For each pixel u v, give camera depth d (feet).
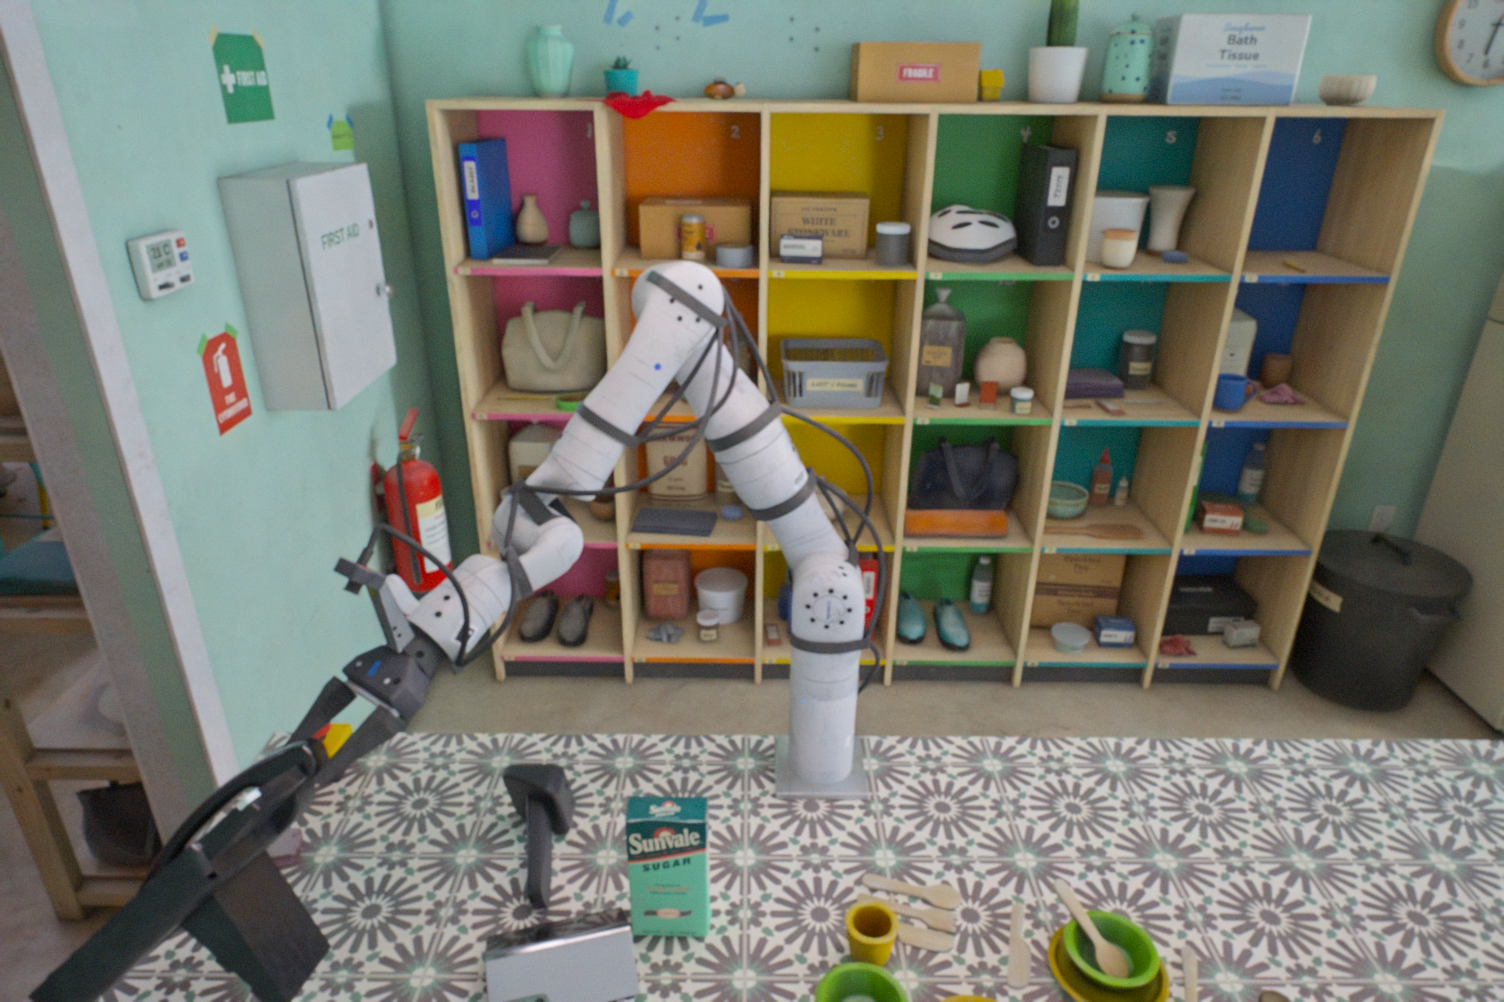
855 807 4.275
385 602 3.100
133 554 5.232
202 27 5.716
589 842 4.068
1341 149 8.807
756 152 8.873
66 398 4.858
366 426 8.195
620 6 8.406
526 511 3.481
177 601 5.461
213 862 2.496
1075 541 9.320
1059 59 7.930
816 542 4.109
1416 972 3.511
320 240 6.220
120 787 6.985
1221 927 3.690
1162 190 8.609
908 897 3.811
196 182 5.671
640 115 7.547
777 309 9.486
